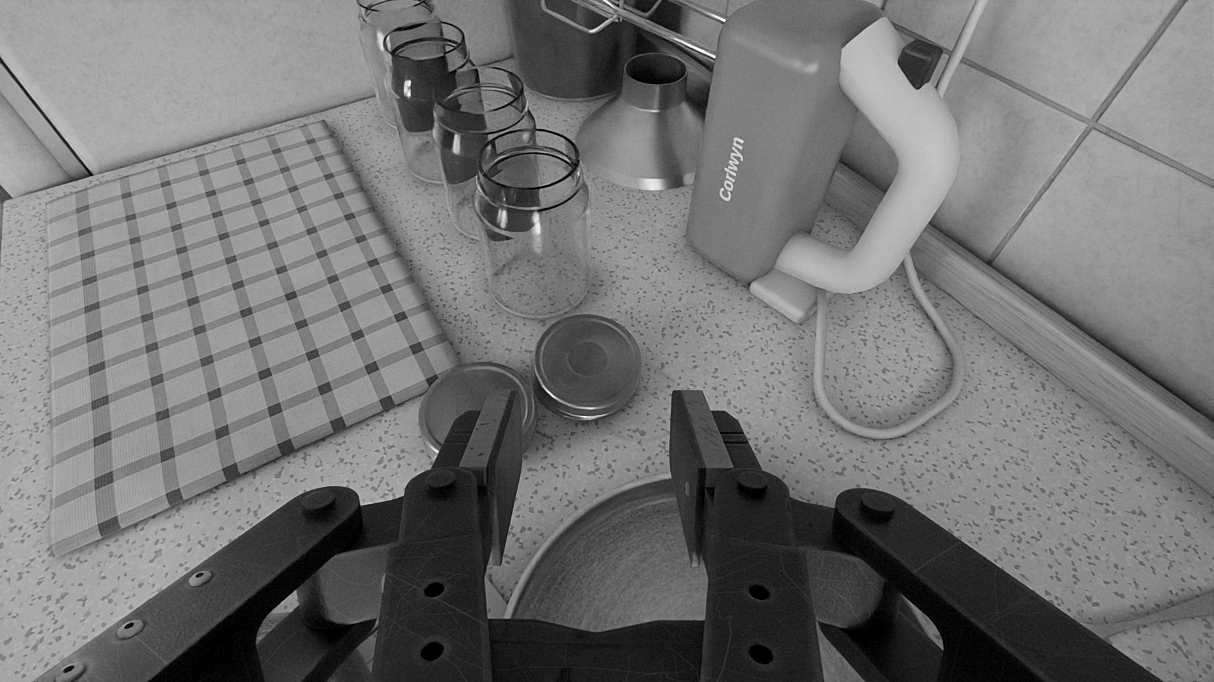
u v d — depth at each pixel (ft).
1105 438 1.142
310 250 1.453
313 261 1.429
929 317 1.325
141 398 1.189
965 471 1.101
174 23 1.560
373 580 0.313
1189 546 1.012
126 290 1.375
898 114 0.974
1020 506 1.058
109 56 1.537
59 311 1.341
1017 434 1.148
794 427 1.161
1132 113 1.003
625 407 1.192
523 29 1.768
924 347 1.282
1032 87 1.116
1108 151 1.054
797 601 0.226
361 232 1.485
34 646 0.926
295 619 0.322
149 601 0.250
